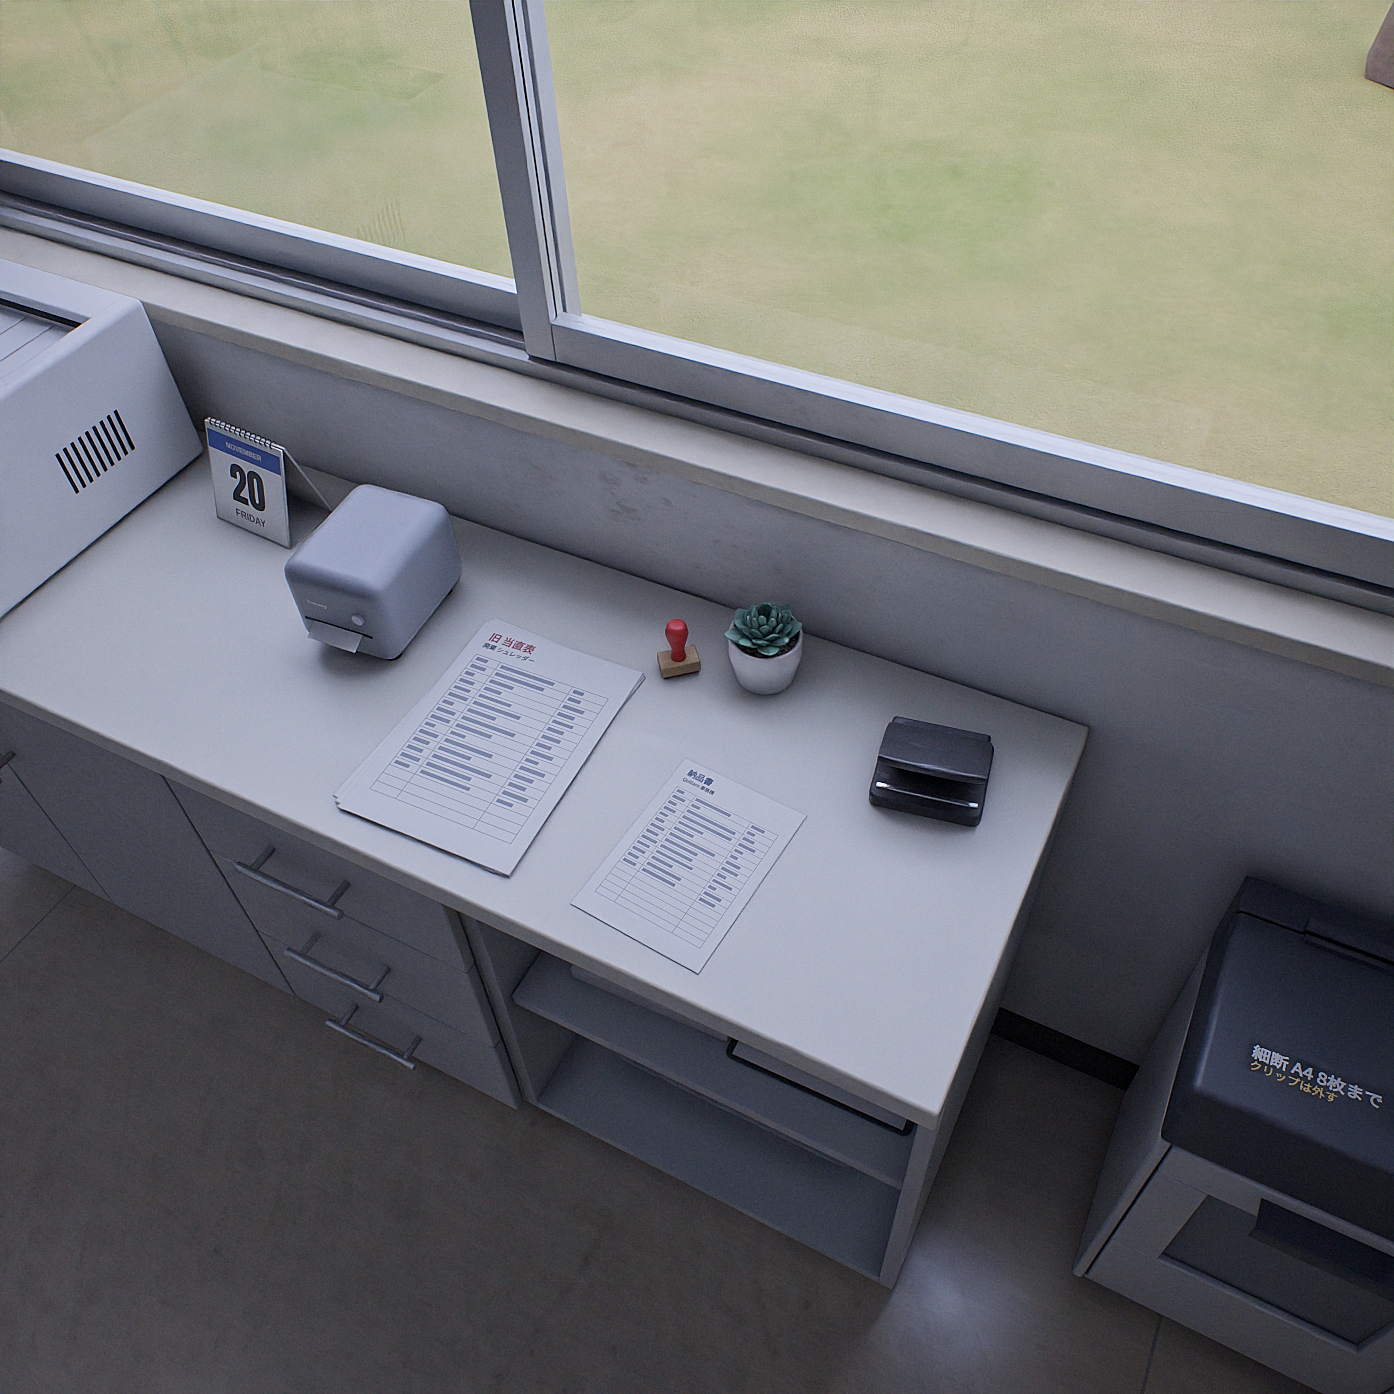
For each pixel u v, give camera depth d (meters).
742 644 1.306
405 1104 1.836
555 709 1.353
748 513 1.340
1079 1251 1.612
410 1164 1.776
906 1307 1.625
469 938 1.384
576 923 1.179
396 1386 1.589
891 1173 1.333
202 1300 1.668
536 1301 1.648
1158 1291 1.525
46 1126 1.838
